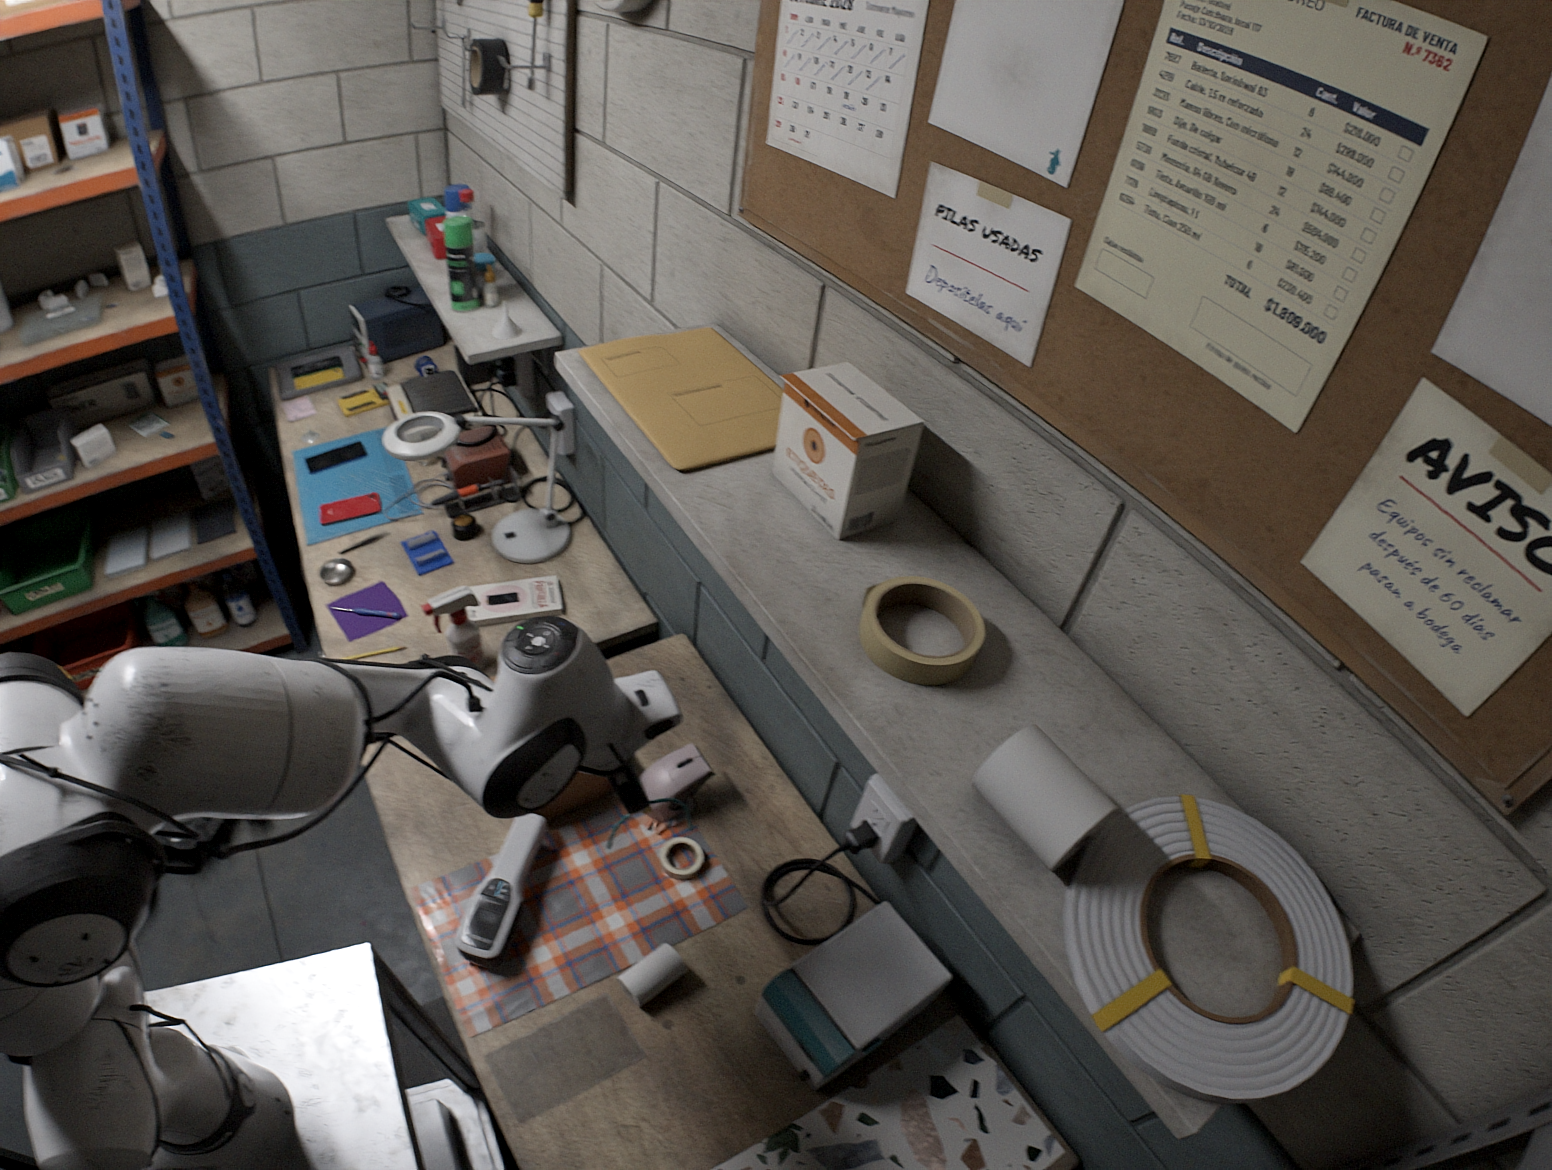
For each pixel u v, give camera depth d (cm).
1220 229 41.8
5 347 137.6
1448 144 28.9
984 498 70.1
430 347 221.8
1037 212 53.0
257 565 243.8
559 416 161.5
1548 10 22.2
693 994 97.6
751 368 91.1
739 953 102.5
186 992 81.7
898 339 73.0
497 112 146.2
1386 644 40.4
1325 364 39.1
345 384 205.5
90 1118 42.4
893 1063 93.0
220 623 218.2
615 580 161.5
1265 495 45.3
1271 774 51.5
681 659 139.3
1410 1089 44.3
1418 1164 40.3
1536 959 35.2
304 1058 79.6
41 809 32.3
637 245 114.0
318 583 151.0
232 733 40.7
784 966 101.8
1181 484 50.6
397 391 193.2
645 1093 87.3
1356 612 41.8
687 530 72.5
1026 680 61.6
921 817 53.1
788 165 75.6
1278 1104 56.1
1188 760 57.2
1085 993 42.8
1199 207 42.4
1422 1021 43.0
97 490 163.1
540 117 126.5
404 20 168.7
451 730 66.7
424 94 185.1
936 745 56.2
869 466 66.9
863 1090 90.1
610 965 98.9
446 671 70.9
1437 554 36.3
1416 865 42.3
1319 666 46.6
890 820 94.6
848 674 60.1
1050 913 47.2
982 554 72.6
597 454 157.7
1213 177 40.8
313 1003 84.8
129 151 135.5
